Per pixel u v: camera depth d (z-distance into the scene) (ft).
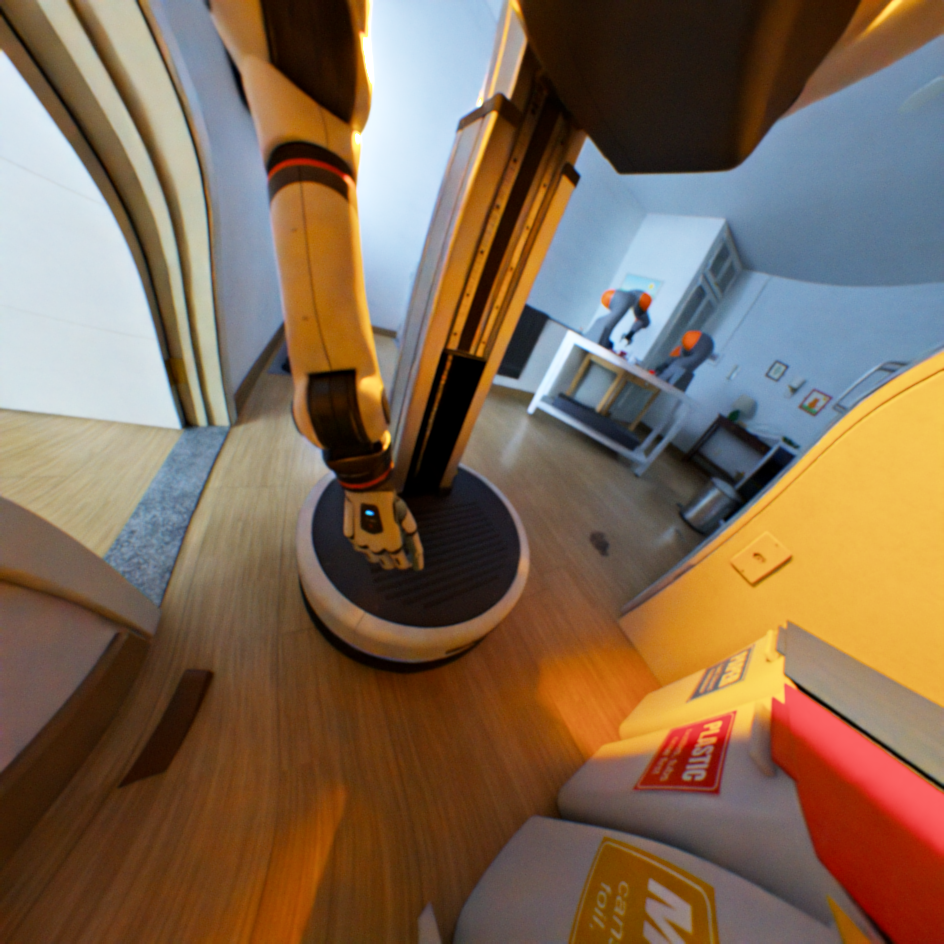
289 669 1.403
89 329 1.628
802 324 7.203
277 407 3.426
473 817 1.114
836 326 6.463
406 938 0.818
